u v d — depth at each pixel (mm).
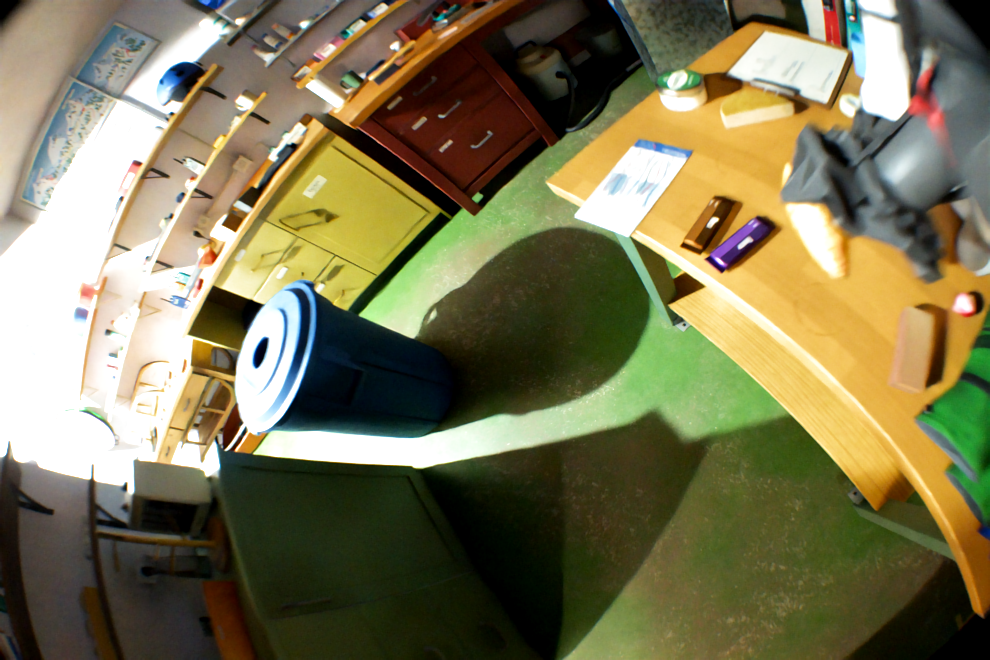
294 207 1466
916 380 201
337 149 1368
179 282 1679
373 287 2114
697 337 1075
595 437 1163
